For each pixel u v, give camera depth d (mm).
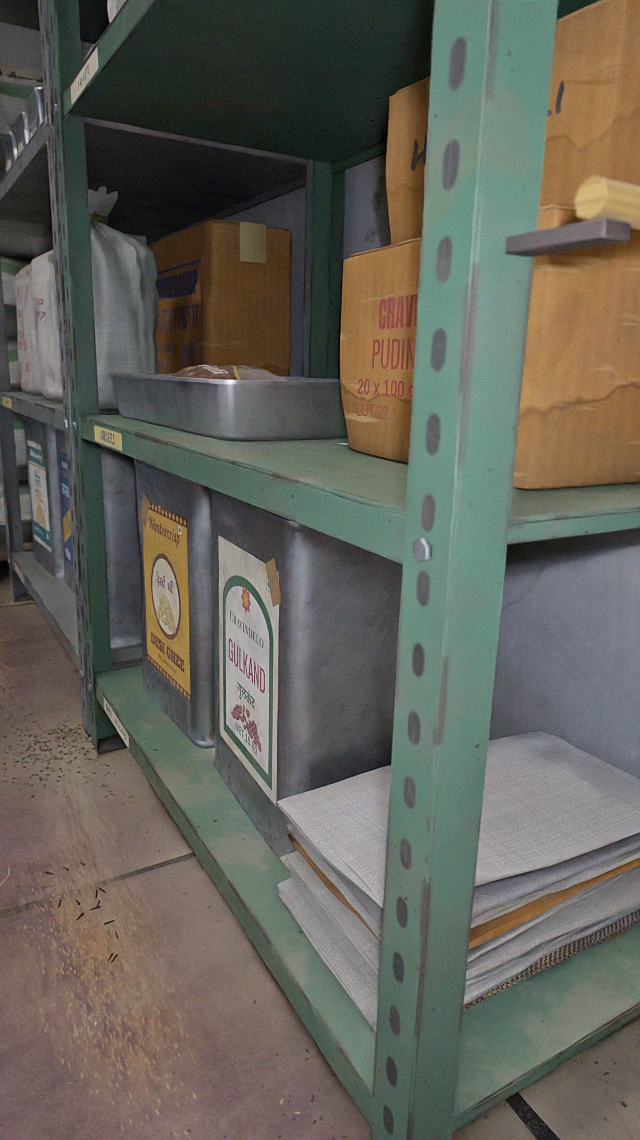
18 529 1866
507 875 557
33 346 1567
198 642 903
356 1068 513
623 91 434
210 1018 691
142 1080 629
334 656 675
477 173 314
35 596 1569
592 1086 636
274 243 1222
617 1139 592
